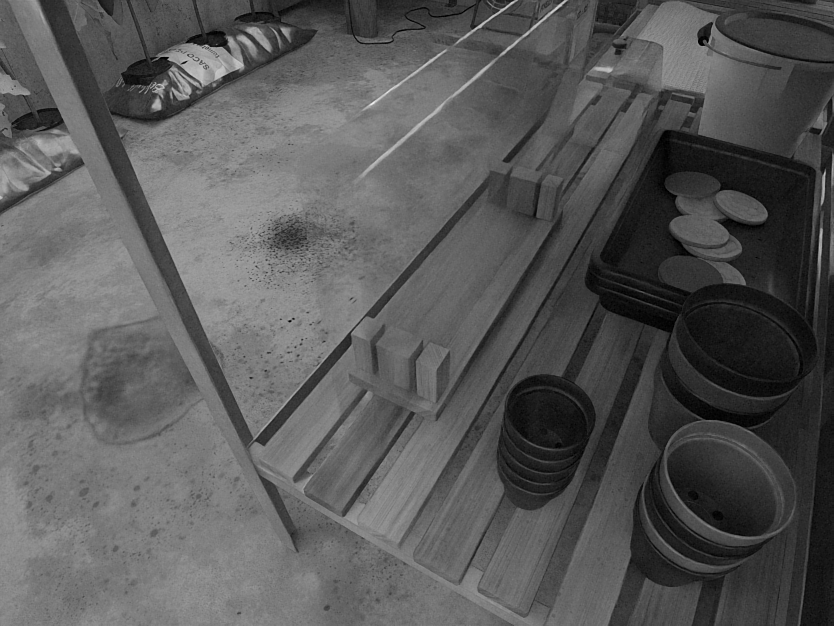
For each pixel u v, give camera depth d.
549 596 0.683
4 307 1.069
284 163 1.425
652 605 0.438
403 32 2.097
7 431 0.864
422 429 0.562
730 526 0.408
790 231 0.710
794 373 0.436
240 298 1.074
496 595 0.448
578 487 0.513
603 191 0.856
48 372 0.950
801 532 0.504
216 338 1.001
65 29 0.273
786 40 0.797
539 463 0.413
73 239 1.220
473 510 0.500
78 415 0.885
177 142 1.523
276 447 0.549
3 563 0.714
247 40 1.845
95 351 0.983
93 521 0.758
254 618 0.669
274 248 1.180
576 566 0.462
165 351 0.981
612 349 0.631
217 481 0.802
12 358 0.974
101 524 0.755
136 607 0.677
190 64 1.696
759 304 0.473
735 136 0.858
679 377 0.462
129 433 0.861
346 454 0.543
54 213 1.296
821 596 0.612
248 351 0.978
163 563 0.717
